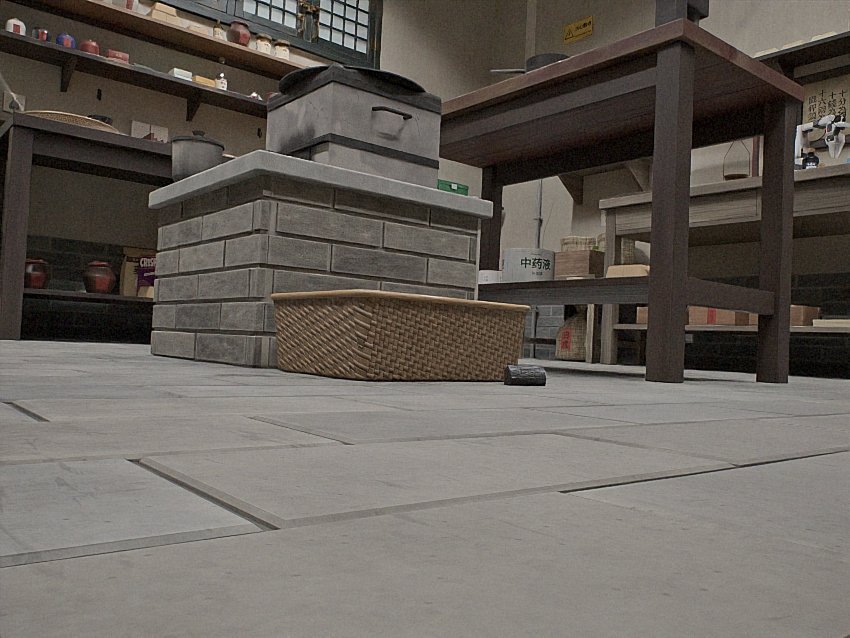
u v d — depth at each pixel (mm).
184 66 3757
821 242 3349
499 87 2017
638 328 3437
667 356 1576
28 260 3120
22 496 254
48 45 3154
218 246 1478
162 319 1708
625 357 4143
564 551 218
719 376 2335
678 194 1593
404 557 204
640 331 3774
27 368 1003
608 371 2328
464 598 173
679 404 897
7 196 2674
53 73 3367
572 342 3982
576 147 2486
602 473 361
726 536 245
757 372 1935
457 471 346
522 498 292
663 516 278
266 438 429
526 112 1978
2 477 285
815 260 3364
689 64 1620
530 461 388
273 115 1794
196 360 1544
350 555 203
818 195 2826
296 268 1390
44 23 3342
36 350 1741
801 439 560
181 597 165
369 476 323
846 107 3292
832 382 2264
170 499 260
